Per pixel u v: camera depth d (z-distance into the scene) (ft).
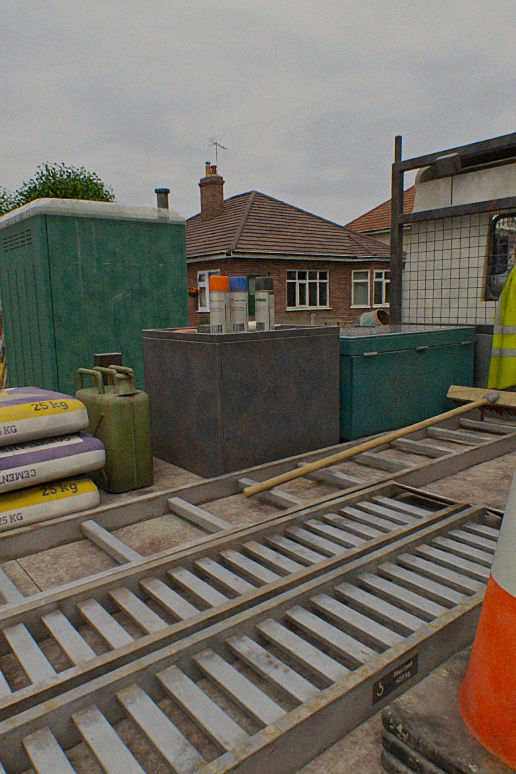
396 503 4.938
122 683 2.638
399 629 3.344
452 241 9.512
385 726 2.194
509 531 2.005
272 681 2.704
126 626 3.440
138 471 5.909
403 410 8.003
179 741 2.321
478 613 3.204
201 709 2.500
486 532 4.295
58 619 3.241
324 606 3.314
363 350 7.314
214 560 4.045
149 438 5.963
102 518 4.810
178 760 2.225
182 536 4.740
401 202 10.060
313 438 6.827
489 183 8.893
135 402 5.804
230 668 2.774
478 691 2.073
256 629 3.134
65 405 5.139
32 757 2.257
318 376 6.765
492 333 8.887
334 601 3.365
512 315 8.235
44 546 4.513
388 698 2.721
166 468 6.688
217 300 5.938
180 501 5.110
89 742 2.329
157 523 5.027
